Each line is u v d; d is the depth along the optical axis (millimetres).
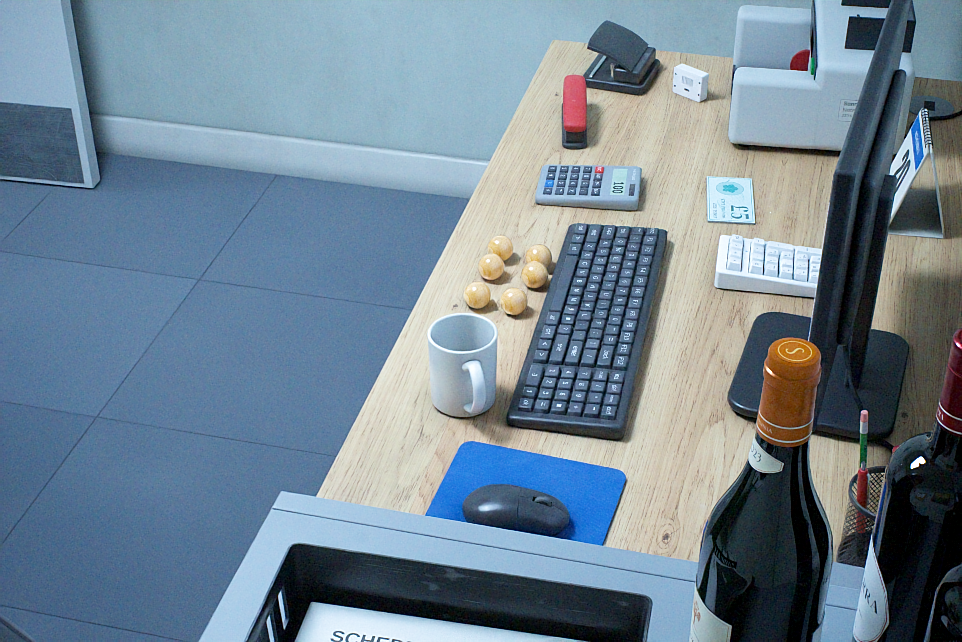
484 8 3326
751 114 2220
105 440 2855
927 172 2204
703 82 2374
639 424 1724
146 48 3602
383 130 3567
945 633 808
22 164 3623
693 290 1951
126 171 3709
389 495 1625
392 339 3123
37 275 3326
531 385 1754
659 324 1888
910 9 2207
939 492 871
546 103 2390
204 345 3107
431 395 1748
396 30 3410
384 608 1065
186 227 3491
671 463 1668
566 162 2232
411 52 3432
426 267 3348
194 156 3726
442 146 3551
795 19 2372
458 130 3516
